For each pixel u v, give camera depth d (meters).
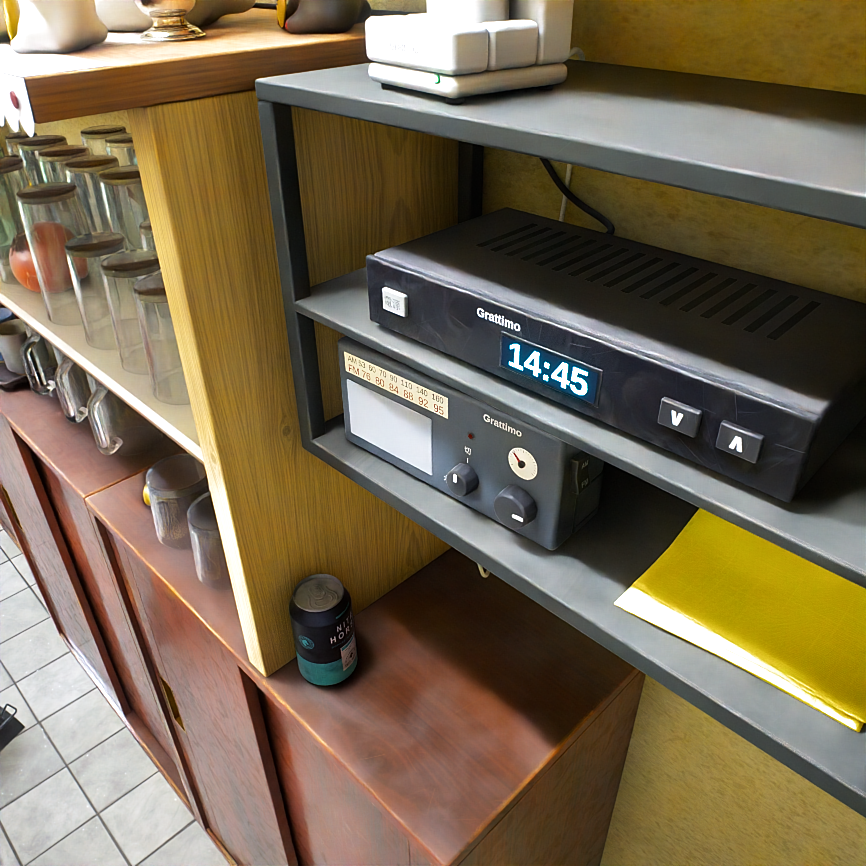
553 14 0.384
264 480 0.619
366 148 0.559
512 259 0.457
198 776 1.248
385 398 0.531
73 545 1.319
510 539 0.497
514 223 0.514
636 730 0.822
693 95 0.397
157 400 0.679
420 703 0.699
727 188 0.276
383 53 0.401
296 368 0.565
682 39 0.487
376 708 0.695
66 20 0.452
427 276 0.435
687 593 0.445
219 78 0.457
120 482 0.988
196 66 0.444
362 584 0.777
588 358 0.374
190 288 0.501
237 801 1.096
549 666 0.733
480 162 0.609
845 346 0.358
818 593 0.433
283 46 0.480
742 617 0.429
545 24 0.384
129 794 1.561
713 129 0.326
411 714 0.689
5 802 1.545
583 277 0.432
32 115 0.394
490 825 0.608
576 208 0.601
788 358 0.348
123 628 1.298
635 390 0.362
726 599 0.441
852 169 0.270
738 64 0.469
